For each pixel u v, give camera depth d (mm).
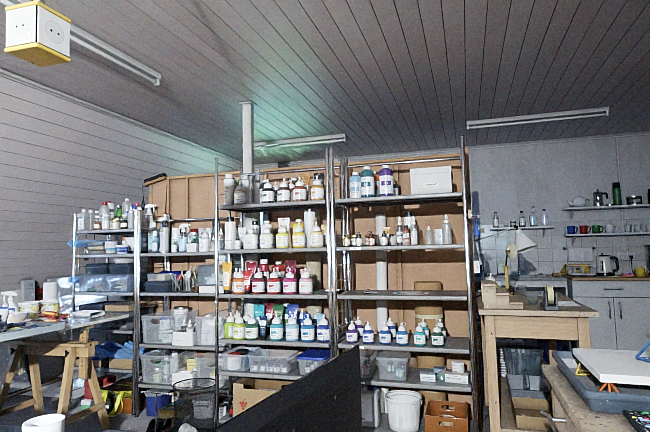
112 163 4530
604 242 5232
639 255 5123
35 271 4808
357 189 3108
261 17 2490
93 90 3538
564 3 2426
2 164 3633
